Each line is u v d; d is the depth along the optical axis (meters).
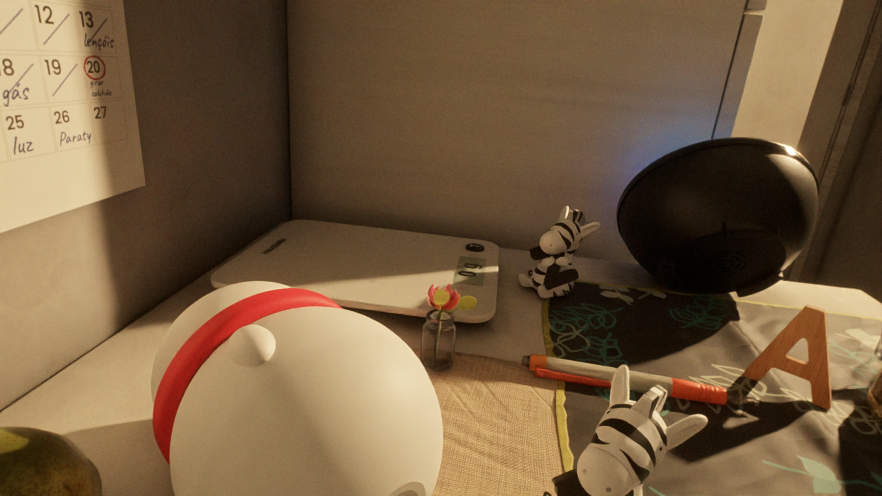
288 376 0.155
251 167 0.498
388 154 0.565
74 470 0.163
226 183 0.455
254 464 0.145
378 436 0.155
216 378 0.162
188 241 0.408
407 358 0.183
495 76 0.524
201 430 0.154
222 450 0.148
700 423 0.194
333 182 0.584
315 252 0.447
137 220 0.347
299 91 0.554
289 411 0.149
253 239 0.520
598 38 0.500
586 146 0.535
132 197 0.339
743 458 0.268
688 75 0.501
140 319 0.353
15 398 0.270
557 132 0.534
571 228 0.429
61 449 0.164
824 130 2.284
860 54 2.169
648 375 0.335
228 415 0.151
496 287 0.408
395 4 0.513
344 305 0.366
